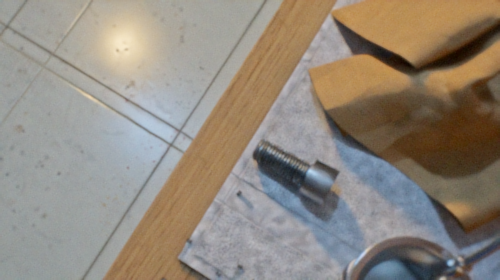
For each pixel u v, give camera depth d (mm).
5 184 1314
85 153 1331
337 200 458
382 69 431
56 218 1295
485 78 384
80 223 1292
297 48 495
